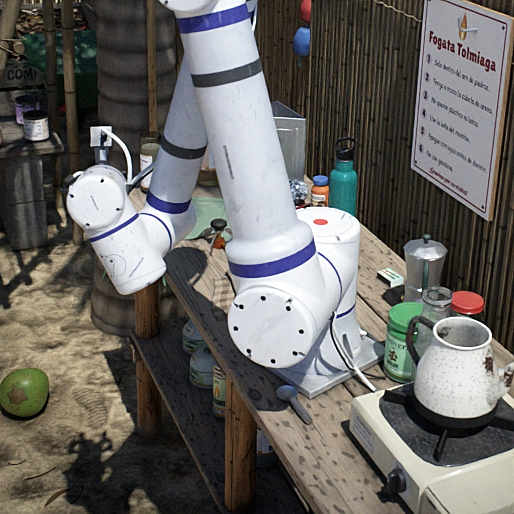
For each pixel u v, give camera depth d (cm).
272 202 152.9
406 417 156.3
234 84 146.7
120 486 263.8
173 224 177.8
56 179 432.0
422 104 221.2
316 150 284.5
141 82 309.5
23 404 283.7
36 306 352.8
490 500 138.5
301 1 356.9
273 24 386.1
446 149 213.9
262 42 398.4
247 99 148.1
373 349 188.1
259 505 210.1
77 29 599.7
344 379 179.5
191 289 210.0
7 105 544.7
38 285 367.3
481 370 148.5
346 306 178.7
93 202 162.8
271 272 153.3
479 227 209.2
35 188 387.7
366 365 183.4
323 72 273.2
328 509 146.9
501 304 204.7
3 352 322.2
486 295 209.7
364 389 177.8
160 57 310.3
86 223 163.0
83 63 518.5
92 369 316.4
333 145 273.8
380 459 153.0
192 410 241.2
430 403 150.0
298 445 161.2
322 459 158.1
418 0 222.2
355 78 255.5
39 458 272.7
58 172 431.4
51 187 458.7
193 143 170.6
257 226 153.1
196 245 230.8
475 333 156.2
